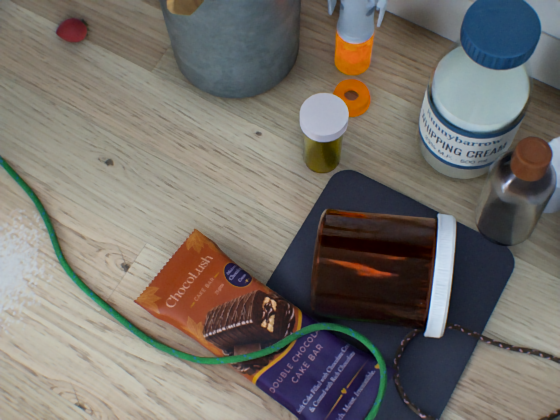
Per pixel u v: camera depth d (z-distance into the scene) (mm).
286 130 762
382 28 801
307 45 795
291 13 701
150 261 717
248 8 651
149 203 737
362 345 684
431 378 673
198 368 682
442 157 707
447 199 734
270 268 713
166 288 687
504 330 689
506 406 666
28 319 700
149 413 669
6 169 745
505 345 680
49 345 691
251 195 738
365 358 658
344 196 733
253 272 712
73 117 771
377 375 659
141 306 684
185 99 776
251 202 736
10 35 805
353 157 750
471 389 672
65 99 778
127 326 691
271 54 724
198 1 576
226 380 678
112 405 672
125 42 800
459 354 680
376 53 791
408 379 673
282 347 655
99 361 686
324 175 744
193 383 678
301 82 780
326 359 655
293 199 736
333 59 789
